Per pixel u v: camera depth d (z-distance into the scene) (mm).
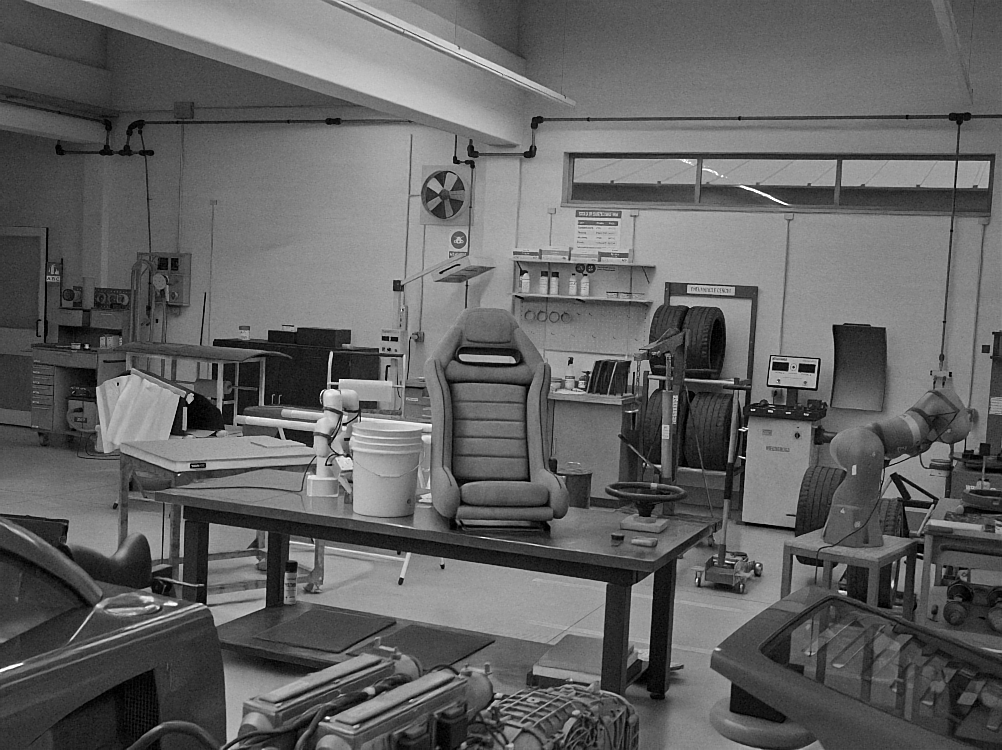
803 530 7298
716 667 3426
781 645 3739
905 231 9514
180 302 12158
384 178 11312
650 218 10322
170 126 12247
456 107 9485
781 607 3894
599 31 10423
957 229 9363
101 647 2424
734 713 3724
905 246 9519
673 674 5649
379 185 11336
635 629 6371
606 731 3220
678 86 10174
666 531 5082
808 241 9811
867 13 9551
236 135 11939
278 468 6531
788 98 9821
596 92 10459
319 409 8239
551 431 10006
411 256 11238
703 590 7290
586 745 3122
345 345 10999
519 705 3086
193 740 2622
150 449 6508
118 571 3036
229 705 4951
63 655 2344
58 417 11537
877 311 9625
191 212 12194
